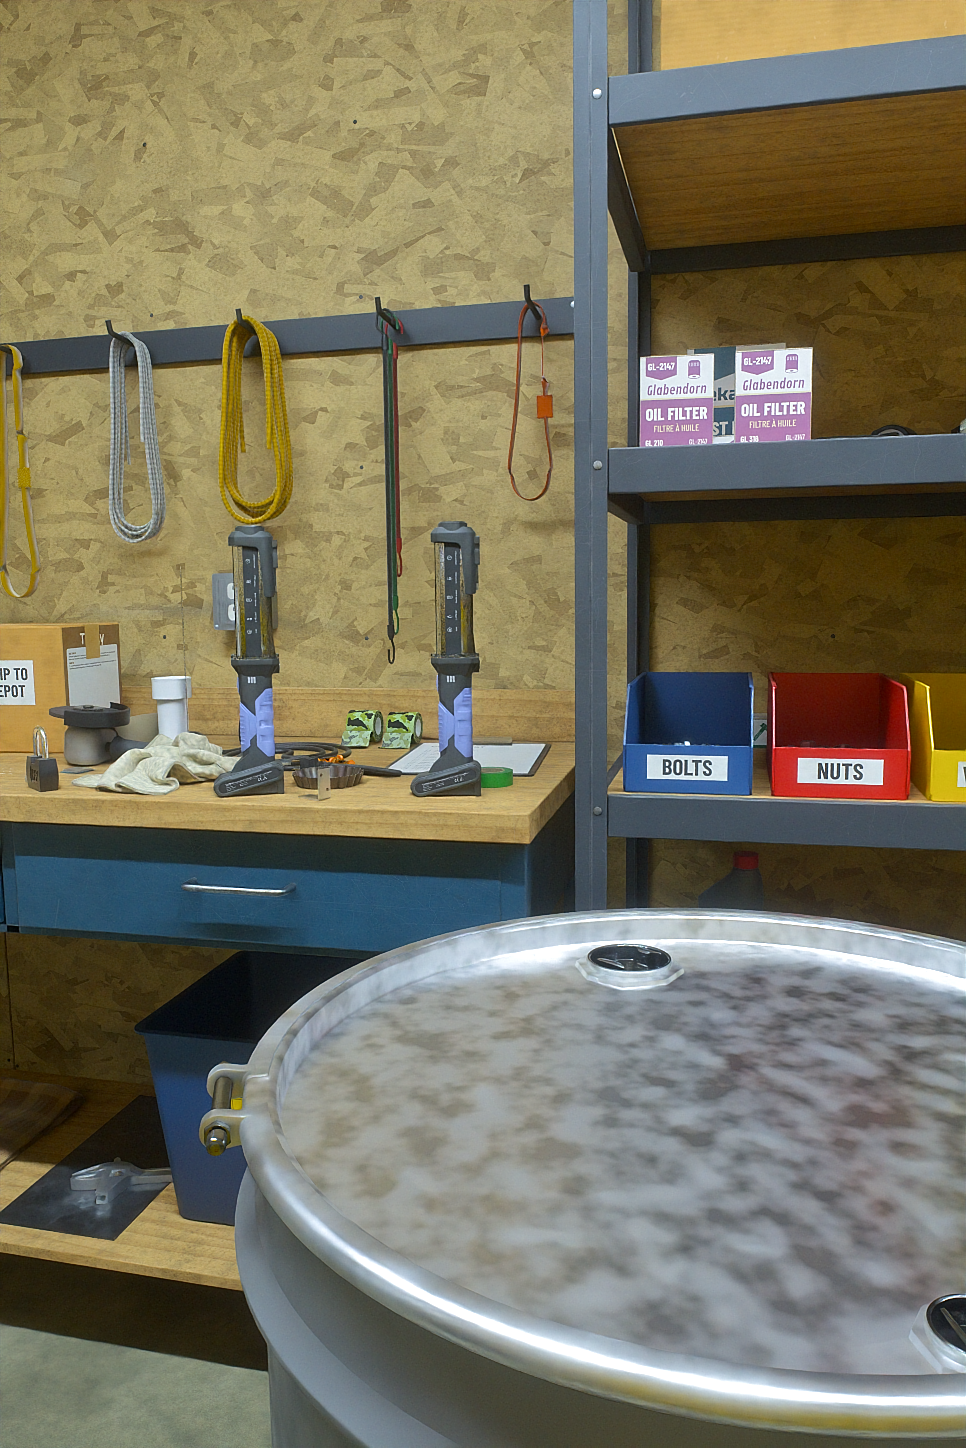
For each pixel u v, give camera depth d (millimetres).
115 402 1962
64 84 1981
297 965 1939
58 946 2214
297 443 1958
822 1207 557
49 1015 2241
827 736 1483
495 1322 434
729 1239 531
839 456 1166
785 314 1735
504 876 1323
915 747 1312
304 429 1952
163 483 2031
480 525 1896
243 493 1995
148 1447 1470
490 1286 498
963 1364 434
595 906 1290
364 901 1370
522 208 1813
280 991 1949
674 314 1776
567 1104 675
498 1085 703
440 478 1903
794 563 1779
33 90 1998
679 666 1844
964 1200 561
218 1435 1491
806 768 1237
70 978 2217
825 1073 712
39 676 1807
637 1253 521
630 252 1625
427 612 1939
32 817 1440
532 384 1845
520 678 1913
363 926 1374
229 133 1918
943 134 1298
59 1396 1566
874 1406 387
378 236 1877
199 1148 1633
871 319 1705
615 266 1788
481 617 1916
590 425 1222
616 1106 671
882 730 1429
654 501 1783
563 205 1796
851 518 1716
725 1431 406
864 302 1705
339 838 1367
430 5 1808
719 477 1199
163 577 2055
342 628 1981
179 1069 1610
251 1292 577
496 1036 781
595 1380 409
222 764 1530
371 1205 566
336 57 1856
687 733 1528
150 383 1973
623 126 1186
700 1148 619
